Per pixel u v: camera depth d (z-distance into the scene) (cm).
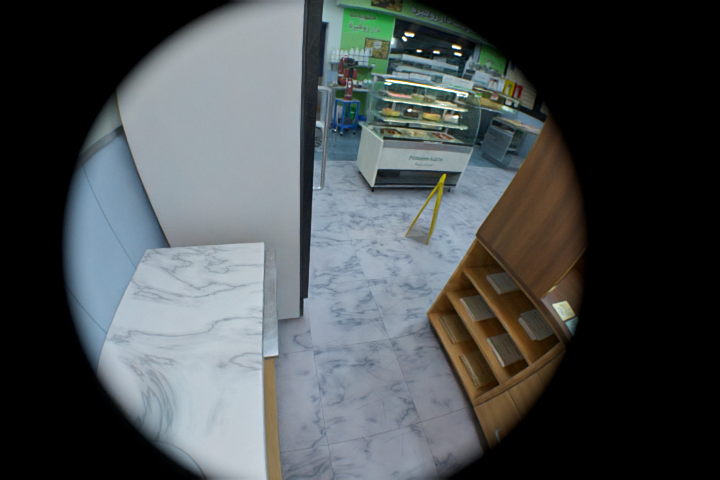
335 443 100.8
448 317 146.2
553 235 69.2
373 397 118.4
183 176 75.7
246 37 53.4
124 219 66.8
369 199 280.5
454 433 104.5
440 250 216.9
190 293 66.8
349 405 114.7
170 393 45.9
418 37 527.2
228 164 76.2
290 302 136.0
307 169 82.7
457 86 251.2
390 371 129.7
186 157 71.7
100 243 55.1
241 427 43.1
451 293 135.1
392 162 268.8
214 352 54.5
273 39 55.0
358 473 91.1
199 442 39.6
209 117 65.3
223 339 57.3
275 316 66.6
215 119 66.1
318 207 257.8
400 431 105.9
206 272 73.5
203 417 43.4
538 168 74.0
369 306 163.3
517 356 102.6
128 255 68.2
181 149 69.7
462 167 289.1
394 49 883.6
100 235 55.2
